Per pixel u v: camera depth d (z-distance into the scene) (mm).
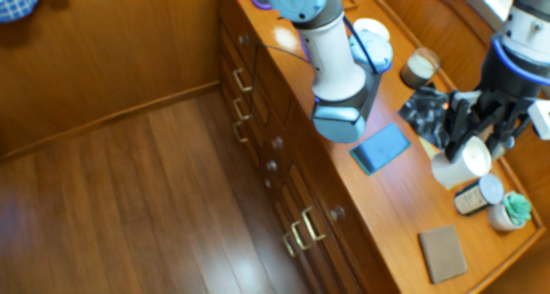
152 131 1597
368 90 531
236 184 1512
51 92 1216
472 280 577
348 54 452
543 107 247
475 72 729
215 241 1378
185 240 1365
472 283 574
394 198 649
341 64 452
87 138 1538
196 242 1367
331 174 724
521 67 259
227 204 1463
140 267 1286
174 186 1475
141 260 1301
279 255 1378
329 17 389
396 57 846
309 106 734
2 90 1063
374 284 684
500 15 565
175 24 1236
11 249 1228
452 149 365
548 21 225
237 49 1102
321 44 424
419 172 684
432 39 828
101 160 1492
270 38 825
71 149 1499
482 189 569
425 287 566
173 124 1626
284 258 1373
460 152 362
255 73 1001
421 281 571
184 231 1383
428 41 845
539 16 228
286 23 859
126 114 1572
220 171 1534
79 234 1314
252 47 945
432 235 599
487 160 376
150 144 1561
